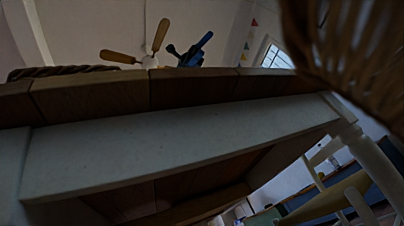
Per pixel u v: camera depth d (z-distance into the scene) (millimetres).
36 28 1390
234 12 2368
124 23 1920
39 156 165
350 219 1206
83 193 167
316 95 439
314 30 77
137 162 196
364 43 55
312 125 333
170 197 691
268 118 313
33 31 1336
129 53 2251
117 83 197
